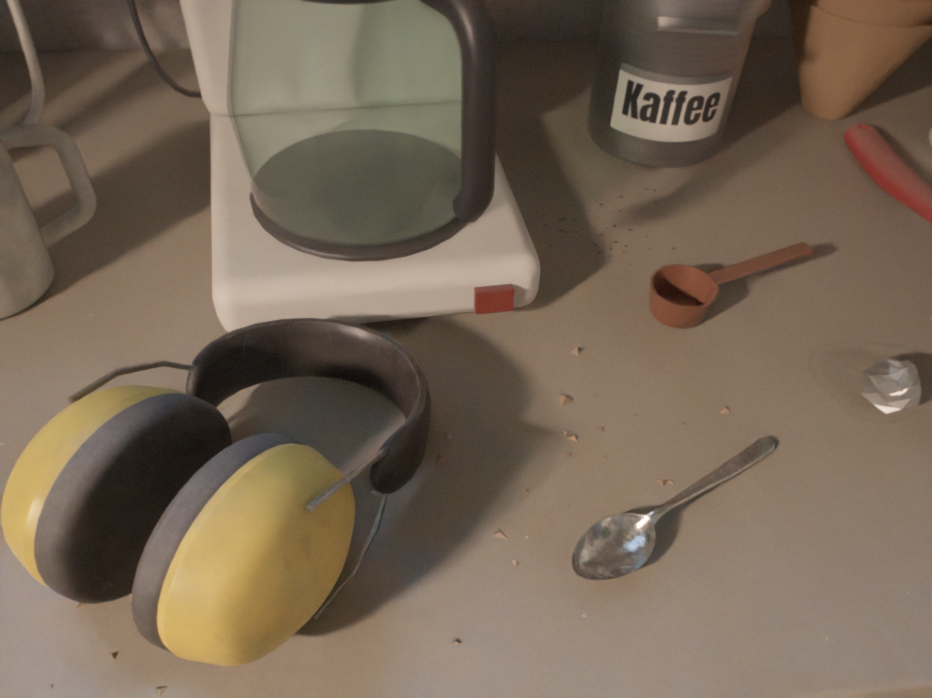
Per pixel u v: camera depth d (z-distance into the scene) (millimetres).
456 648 341
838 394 443
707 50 510
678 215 541
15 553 304
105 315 459
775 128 616
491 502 388
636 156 569
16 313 457
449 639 343
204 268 488
